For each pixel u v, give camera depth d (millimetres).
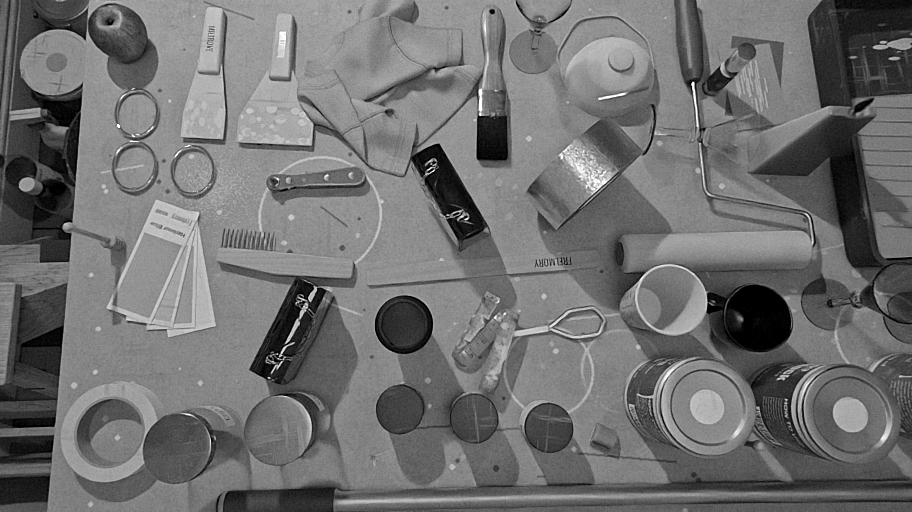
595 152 672
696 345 773
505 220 801
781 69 835
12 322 883
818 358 771
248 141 810
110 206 803
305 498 715
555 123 823
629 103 805
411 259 792
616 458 750
